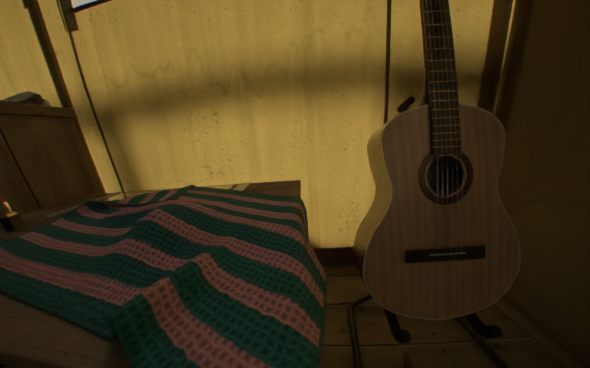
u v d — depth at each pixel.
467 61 0.498
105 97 0.628
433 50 0.318
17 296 0.145
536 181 0.432
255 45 0.537
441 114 0.326
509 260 0.334
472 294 0.347
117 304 0.137
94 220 0.322
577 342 0.342
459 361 0.391
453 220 0.342
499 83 0.507
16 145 0.445
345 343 0.471
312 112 0.592
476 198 0.334
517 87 0.459
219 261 0.179
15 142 0.443
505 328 0.440
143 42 0.555
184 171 0.704
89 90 0.620
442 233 0.346
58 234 0.273
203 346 0.104
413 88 0.540
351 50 0.520
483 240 0.338
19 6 0.538
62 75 0.613
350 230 0.722
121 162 0.717
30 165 0.474
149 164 0.708
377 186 0.430
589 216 0.331
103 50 0.571
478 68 0.501
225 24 0.522
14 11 0.545
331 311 0.572
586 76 0.320
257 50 0.542
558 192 0.386
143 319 0.108
